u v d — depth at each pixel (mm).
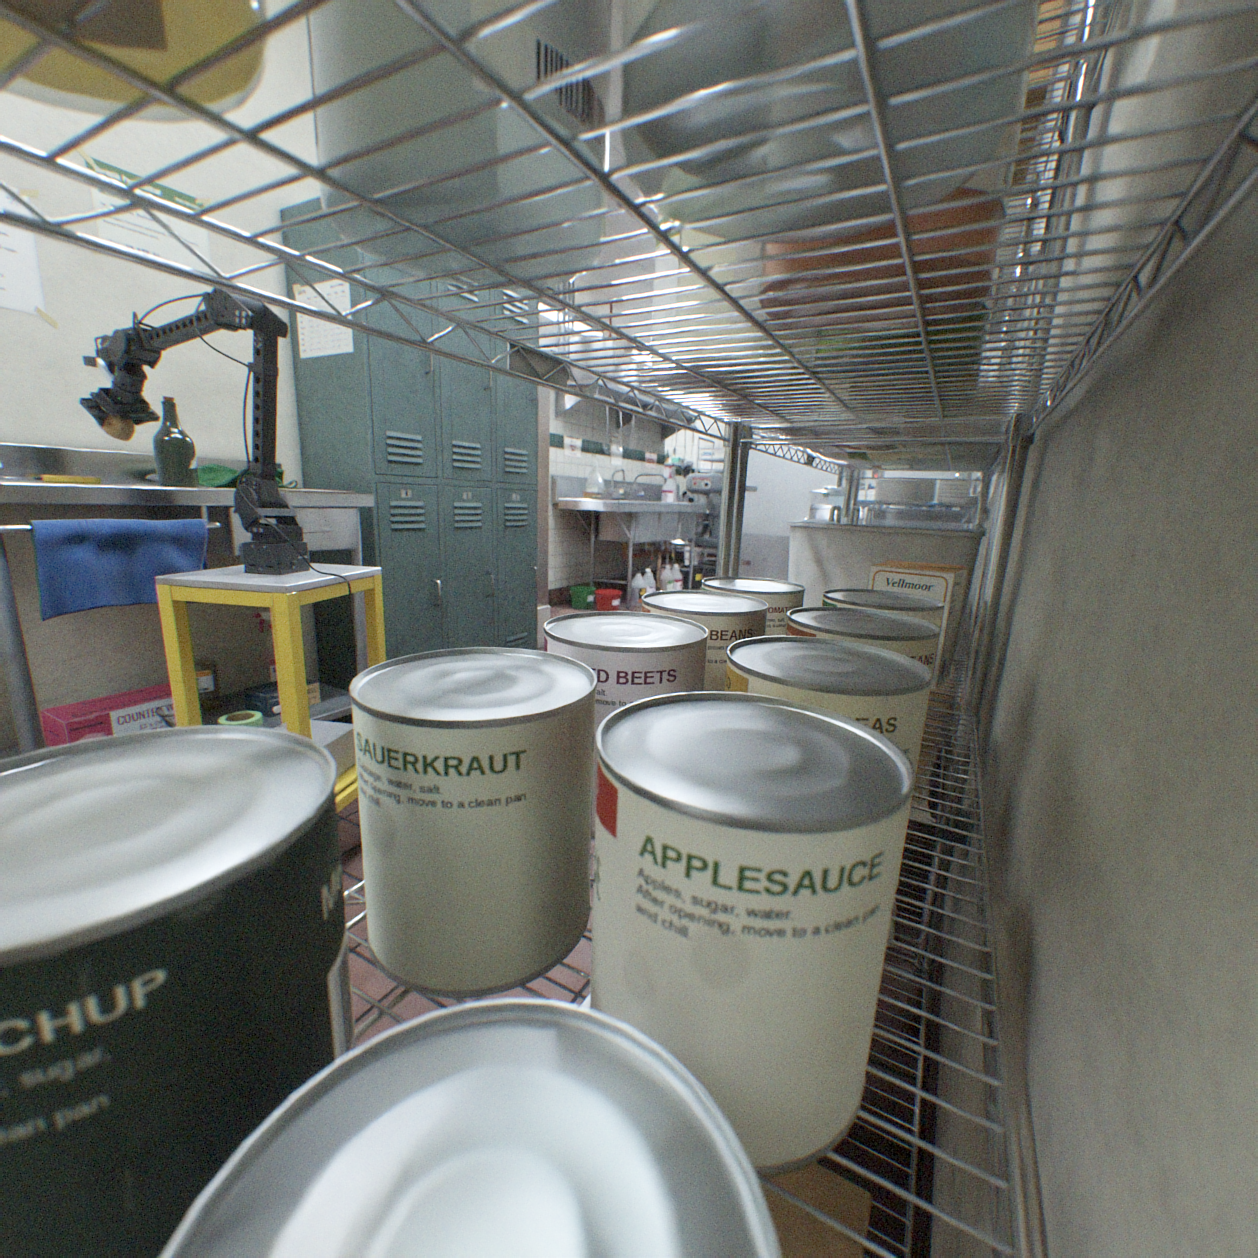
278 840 201
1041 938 380
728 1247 152
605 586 5739
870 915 252
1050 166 1762
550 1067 199
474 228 313
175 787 240
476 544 2418
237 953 192
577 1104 187
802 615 675
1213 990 173
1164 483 289
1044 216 263
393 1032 205
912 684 424
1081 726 368
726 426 982
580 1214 158
